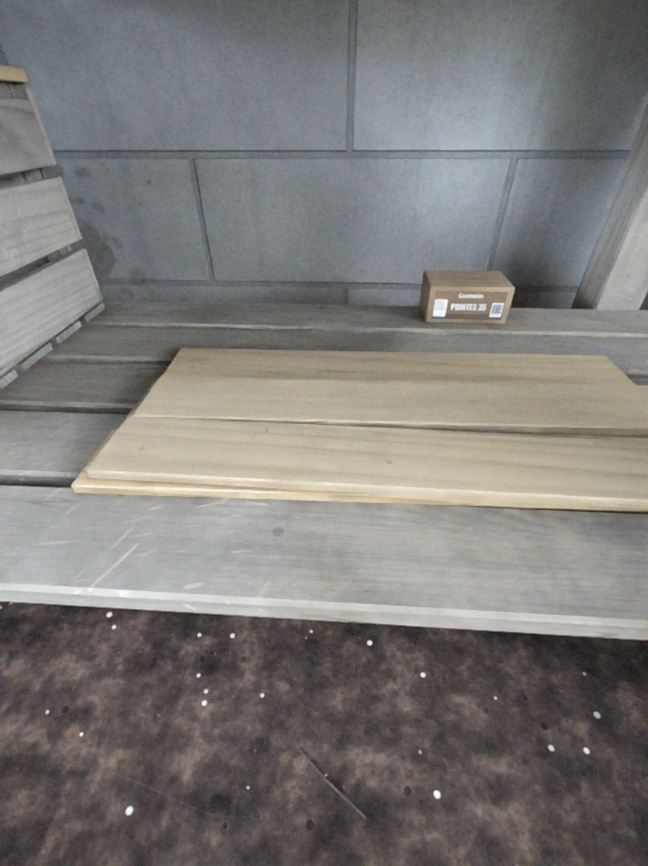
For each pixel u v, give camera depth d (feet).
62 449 1.183
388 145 2.031
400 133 1.998
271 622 1.514
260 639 1.465
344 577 0.854
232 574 0.861
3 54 1.911
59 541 0.929
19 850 1.050
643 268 1.964
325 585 0.840
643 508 0.954
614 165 2.022
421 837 1.065
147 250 2.418
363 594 0.824
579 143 1.977
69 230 1.754
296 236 2.318
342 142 2.035
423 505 1.008
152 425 1.173
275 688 1.341
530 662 1.400
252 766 1.182
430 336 1.759
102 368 1.555
